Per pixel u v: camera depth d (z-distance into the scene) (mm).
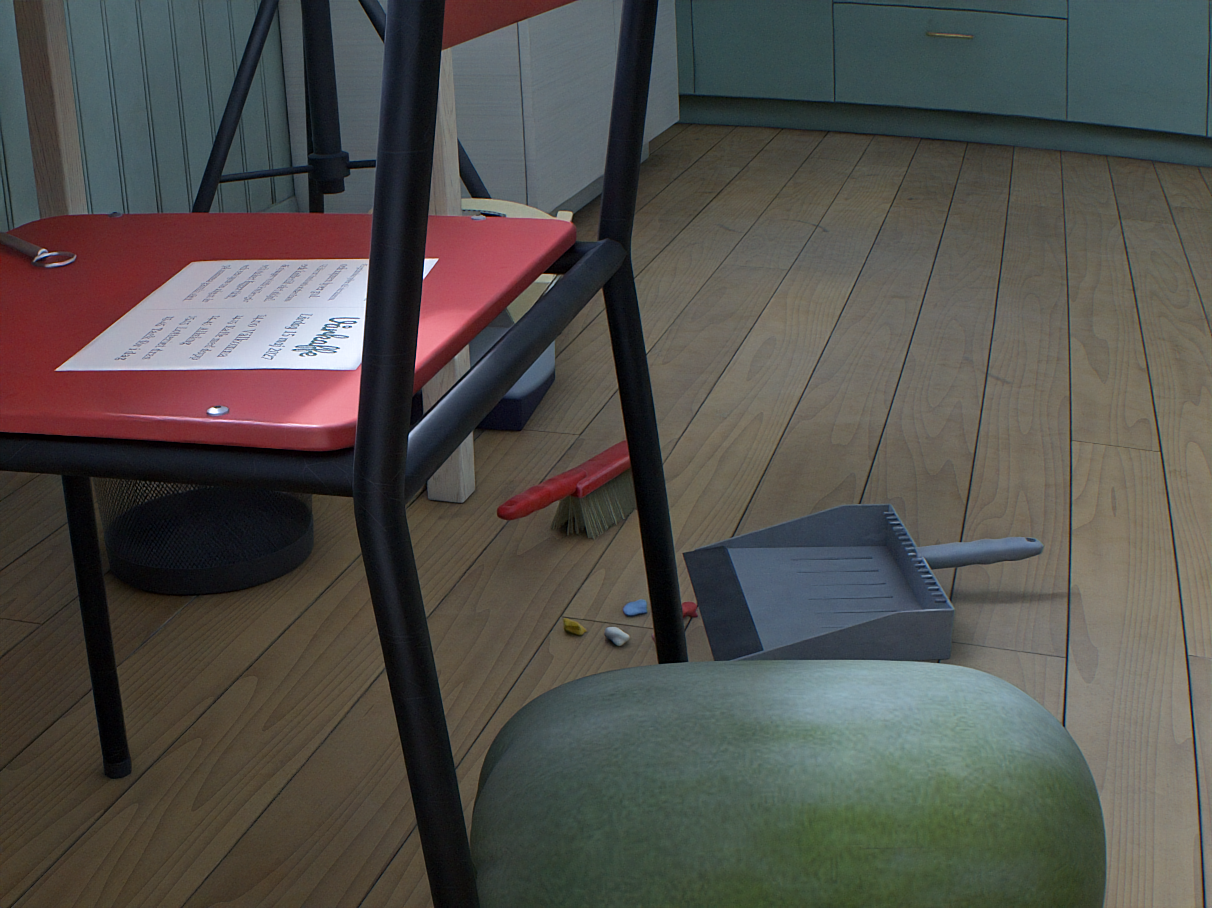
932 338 2195
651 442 1040
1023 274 2489
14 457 746
